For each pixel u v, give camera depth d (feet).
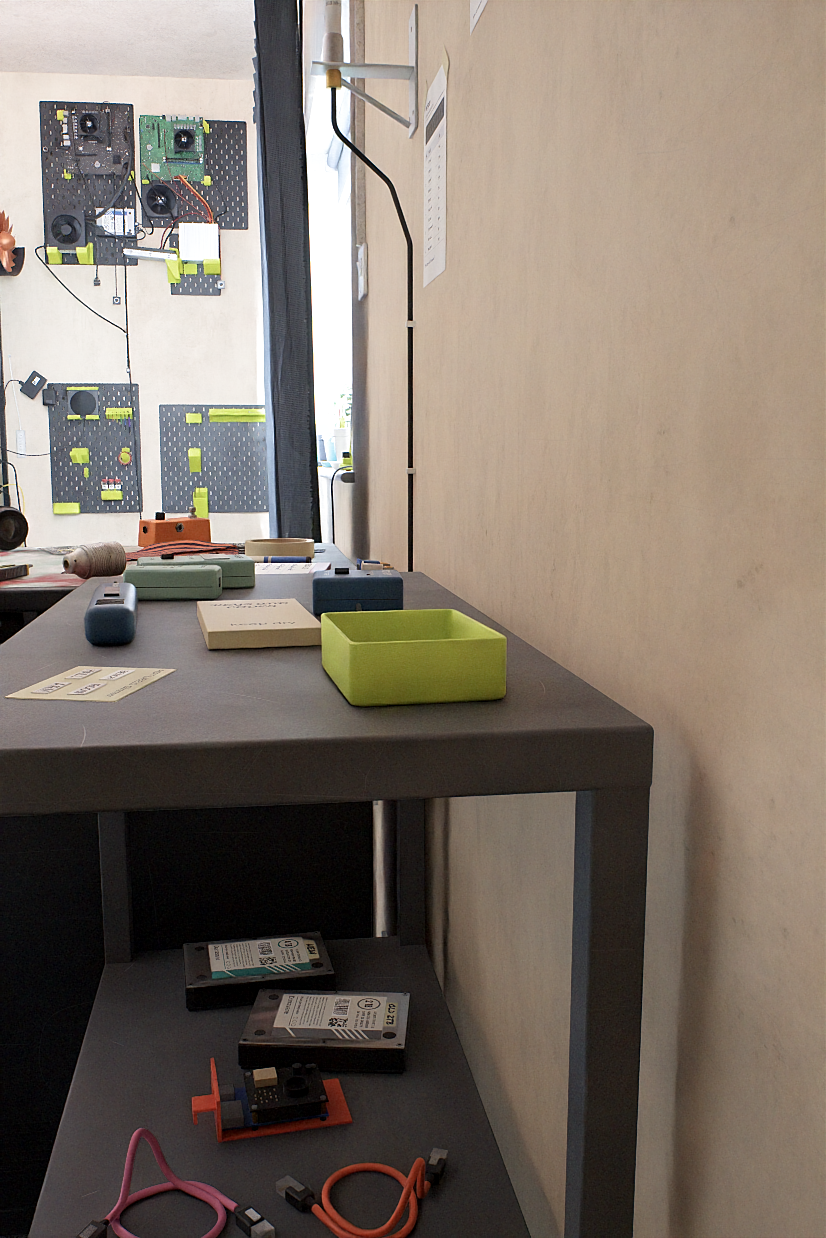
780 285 1.391
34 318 14.282
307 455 6.266
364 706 1.765
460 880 3.722
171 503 14.879
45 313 14.292
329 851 4.124
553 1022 2.565
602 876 1.663
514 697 1.832
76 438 14.537
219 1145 2.798
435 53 3.841
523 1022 2.862
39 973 4.033
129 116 14.048
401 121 4.325
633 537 1.957
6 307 14.212
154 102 14.106
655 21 1.785
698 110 1.626
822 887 1.320
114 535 14.832
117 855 3.766
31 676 2.010
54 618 2.739
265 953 3.707
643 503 1.903
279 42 6.118
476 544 3.333
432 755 1.593
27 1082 4.087
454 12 3.479
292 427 6.310
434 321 3.991
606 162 2.050
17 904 3.984
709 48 1.580
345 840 4.127
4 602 3.821
